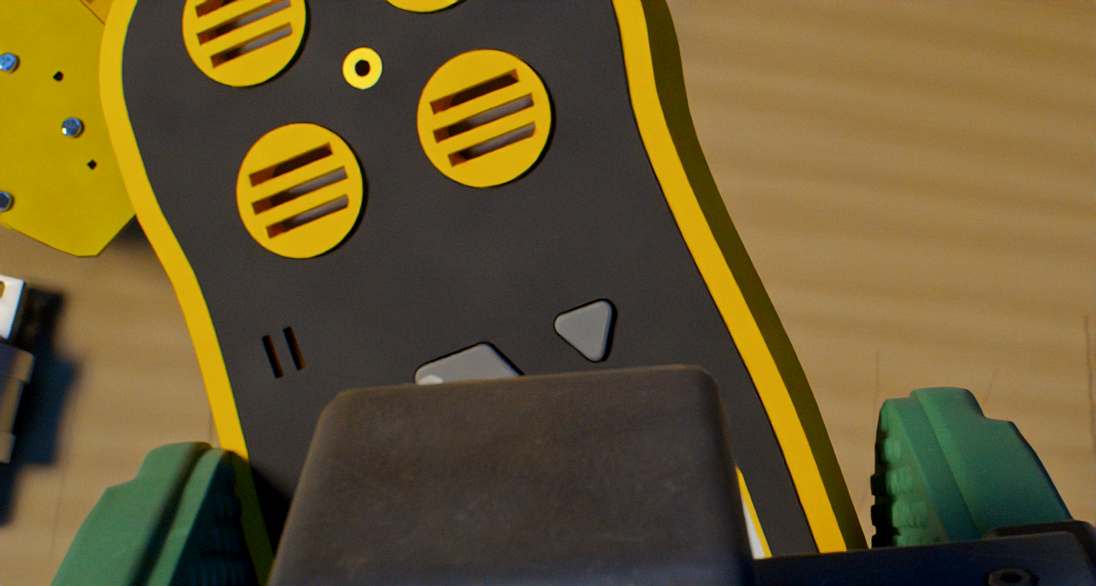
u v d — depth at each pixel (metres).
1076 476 0.533
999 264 0.535
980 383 0.529
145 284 0.472
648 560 0.112
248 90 0.195
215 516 0.189
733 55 0.522
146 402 0.468
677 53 0.222
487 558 0.112
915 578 0.154
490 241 0.197
